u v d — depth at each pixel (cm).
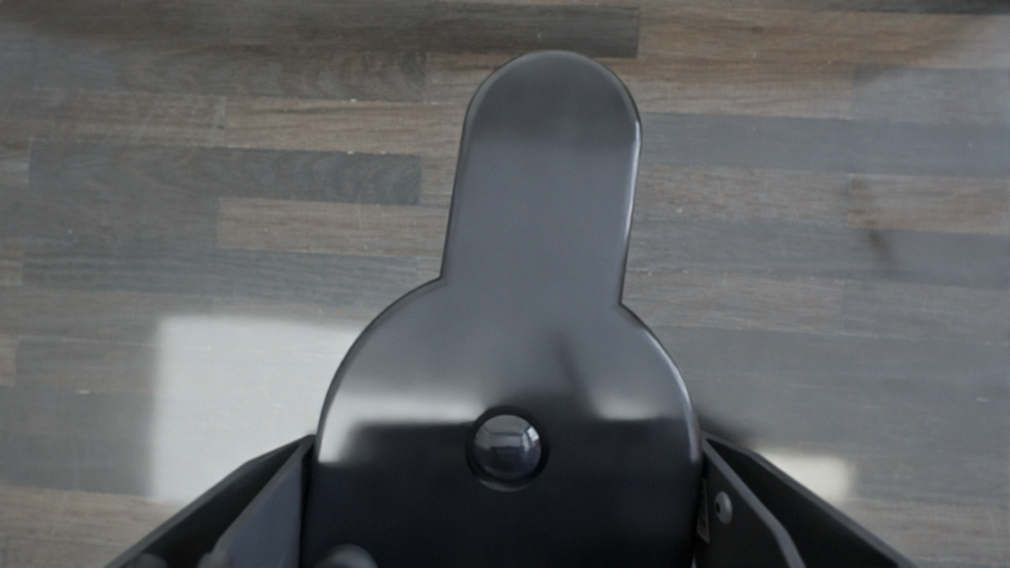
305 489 10.9
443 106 13.6
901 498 12.9
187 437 13.9
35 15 14.2
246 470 10.4
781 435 13.1
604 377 10.5
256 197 13.9
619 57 13.4
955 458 12.8
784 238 13.1
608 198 10.8
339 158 13.7
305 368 13.7
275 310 13.8
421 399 10.6
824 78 13.1
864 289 13.0
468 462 10.6
